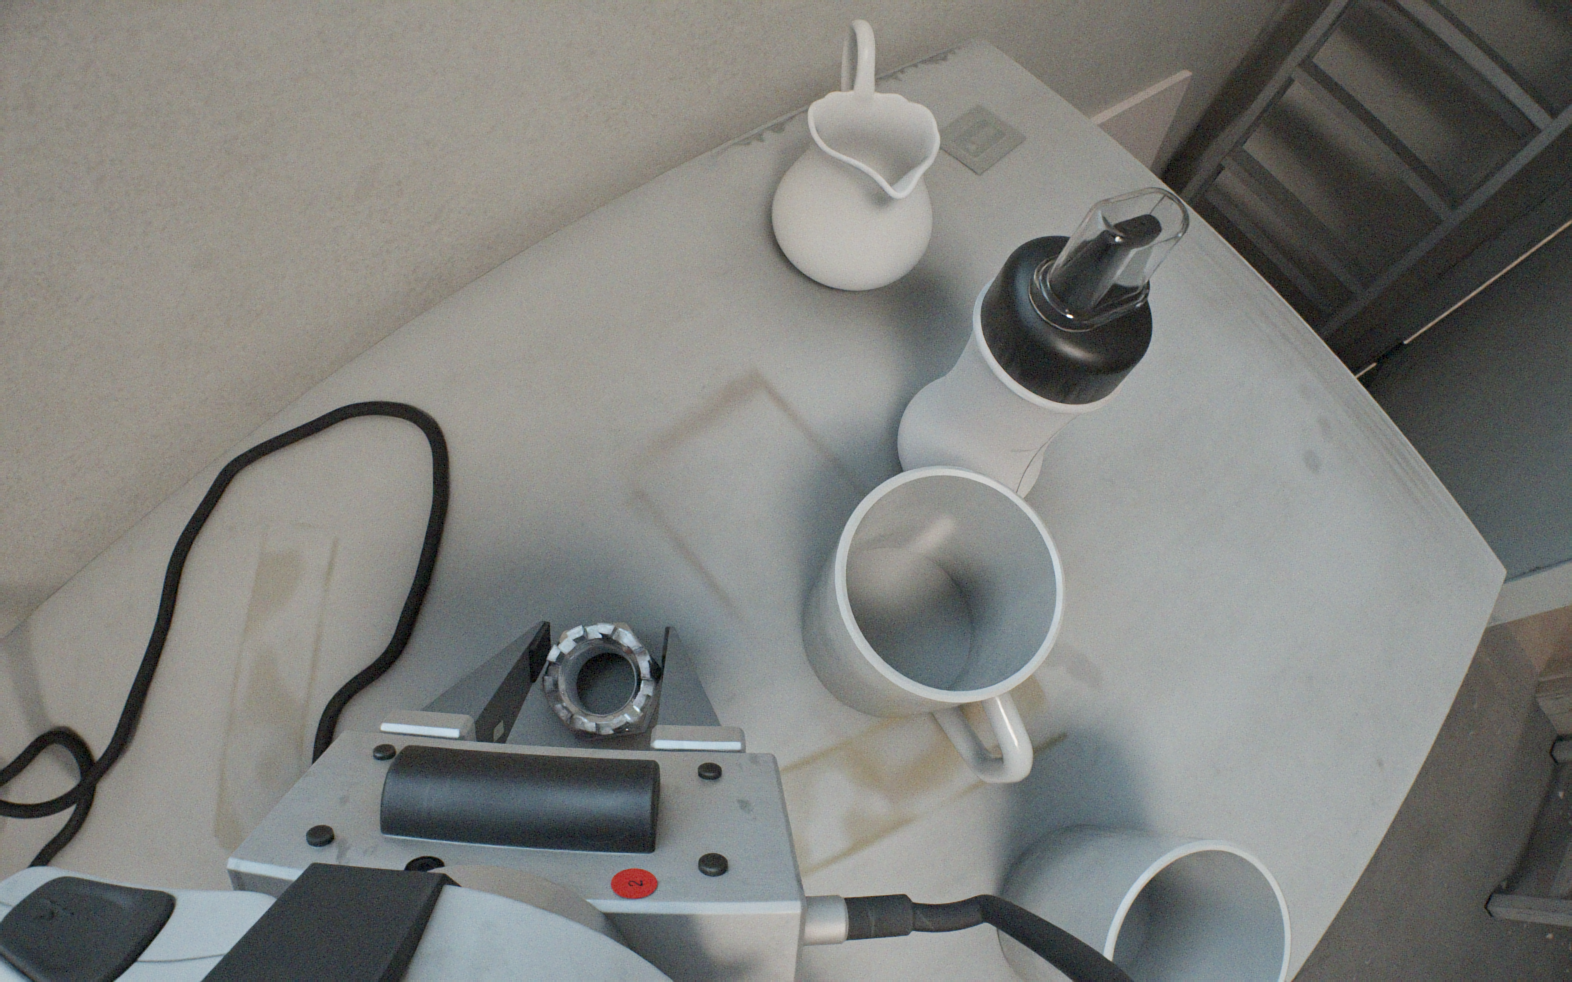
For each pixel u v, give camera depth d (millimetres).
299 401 335
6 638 270
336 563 308
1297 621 342
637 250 384
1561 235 791
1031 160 442
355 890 79
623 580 319
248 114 222
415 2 236
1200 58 949
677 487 337
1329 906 287
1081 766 307
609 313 368
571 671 287
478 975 73
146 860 246
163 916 76
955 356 377
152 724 269
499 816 133
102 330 236
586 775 143
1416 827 1119
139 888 80
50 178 177
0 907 69
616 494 333
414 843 128
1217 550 352
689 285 378
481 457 333
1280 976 191
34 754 249
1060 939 108
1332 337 1333
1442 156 921
